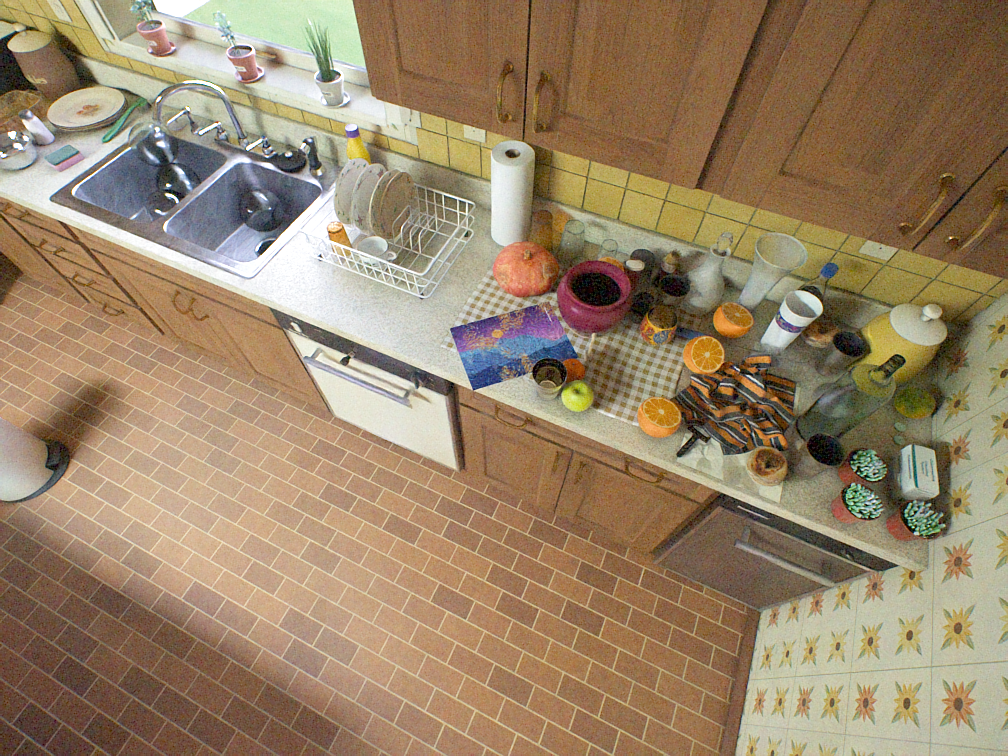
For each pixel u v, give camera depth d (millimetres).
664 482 1381
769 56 782
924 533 1062
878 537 1131
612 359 1374
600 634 1850
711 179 972
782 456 1194
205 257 1558
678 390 1325
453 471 2172
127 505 2087
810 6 702
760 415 1268
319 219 1653
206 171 1949
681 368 1359
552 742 1682
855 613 1284
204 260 1550
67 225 1842
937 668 973
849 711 1165
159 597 1906
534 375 1274
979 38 657
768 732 1461
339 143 1739
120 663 1793
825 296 1398
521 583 1939
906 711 1006
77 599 1900
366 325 1430
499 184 1415
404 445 2073
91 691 1748
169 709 1723
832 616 1376
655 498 1484
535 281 1413
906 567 1129
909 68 710
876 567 1229
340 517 2067
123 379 2401
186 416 2302
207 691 1750
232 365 2267
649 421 1190
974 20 646
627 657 1812
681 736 1692
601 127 968
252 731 1692
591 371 1353
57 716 1710
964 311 1279
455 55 980
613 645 1832
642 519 1658
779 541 1343
